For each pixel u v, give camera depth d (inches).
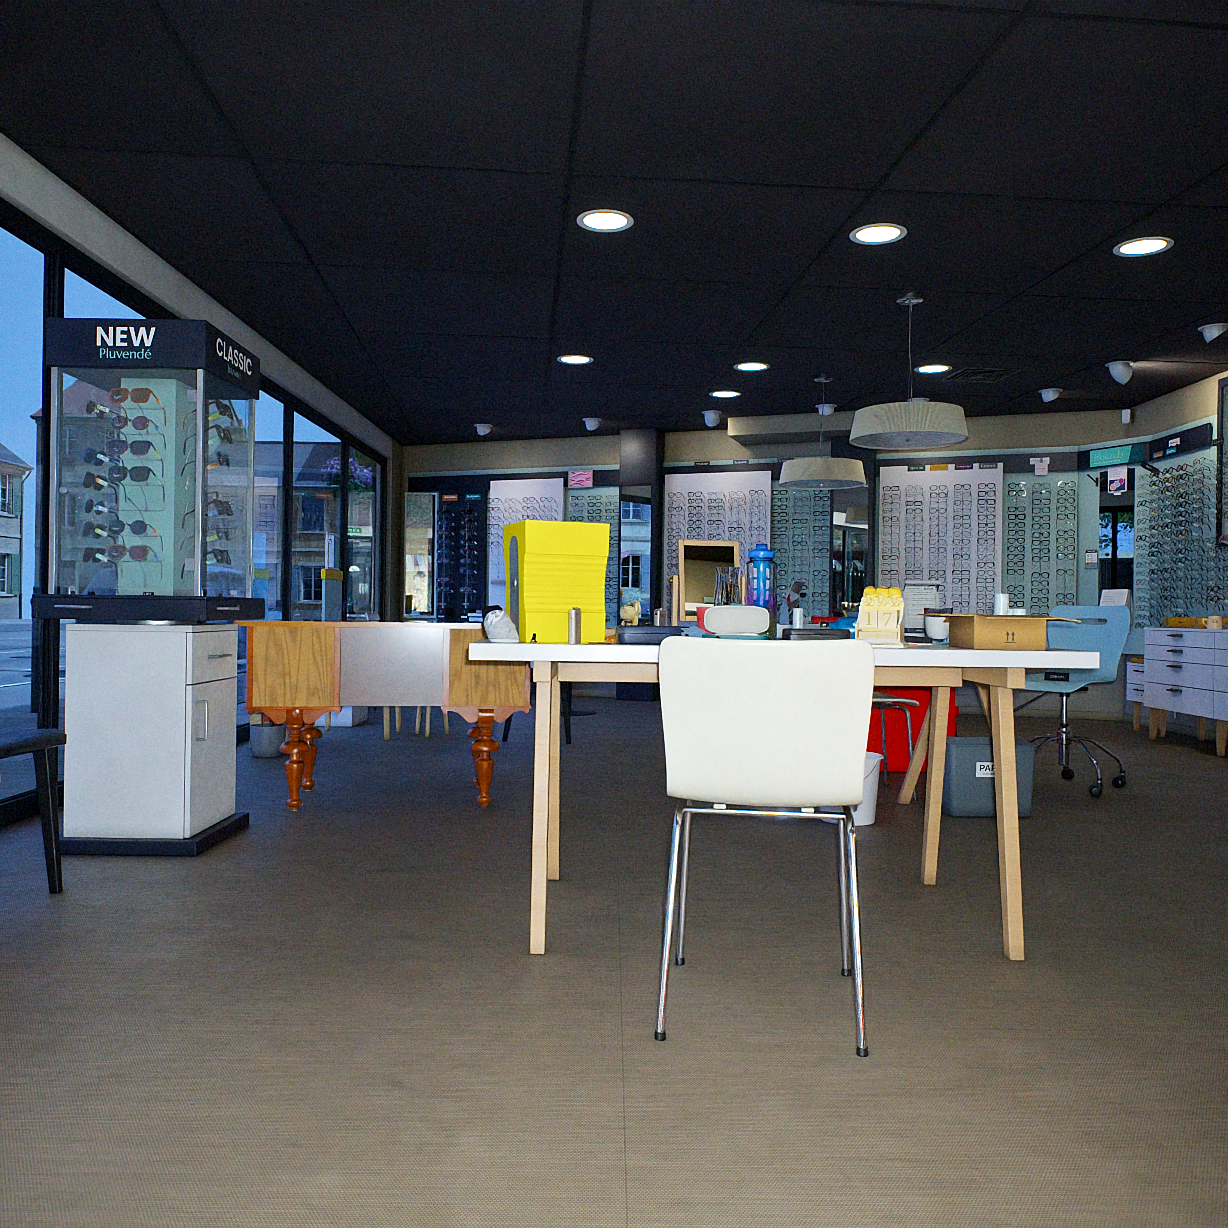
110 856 132.52
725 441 368.80
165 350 132.47
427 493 408.64
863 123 137.15
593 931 104.40
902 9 111.15
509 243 184.09
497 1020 81.53
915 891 121.11
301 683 161.47
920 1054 76.32
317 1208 55.77
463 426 370.64
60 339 132.43
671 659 78.53
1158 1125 66.15
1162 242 178.87
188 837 134.60
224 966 92.84
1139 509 307.40
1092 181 154.44
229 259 194.69
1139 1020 83.32
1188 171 150.52
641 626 98.18
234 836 144.93
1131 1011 85.20
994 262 190.52
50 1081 70.11
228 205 168.35
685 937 102.89
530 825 155.01
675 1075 72.31
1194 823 163.42
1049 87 127.13
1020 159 147.32
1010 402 315.68
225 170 154.78
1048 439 330.62
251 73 126.42
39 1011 82.06
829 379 282.75
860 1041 75.99
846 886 91.99
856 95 129.75
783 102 131.79
